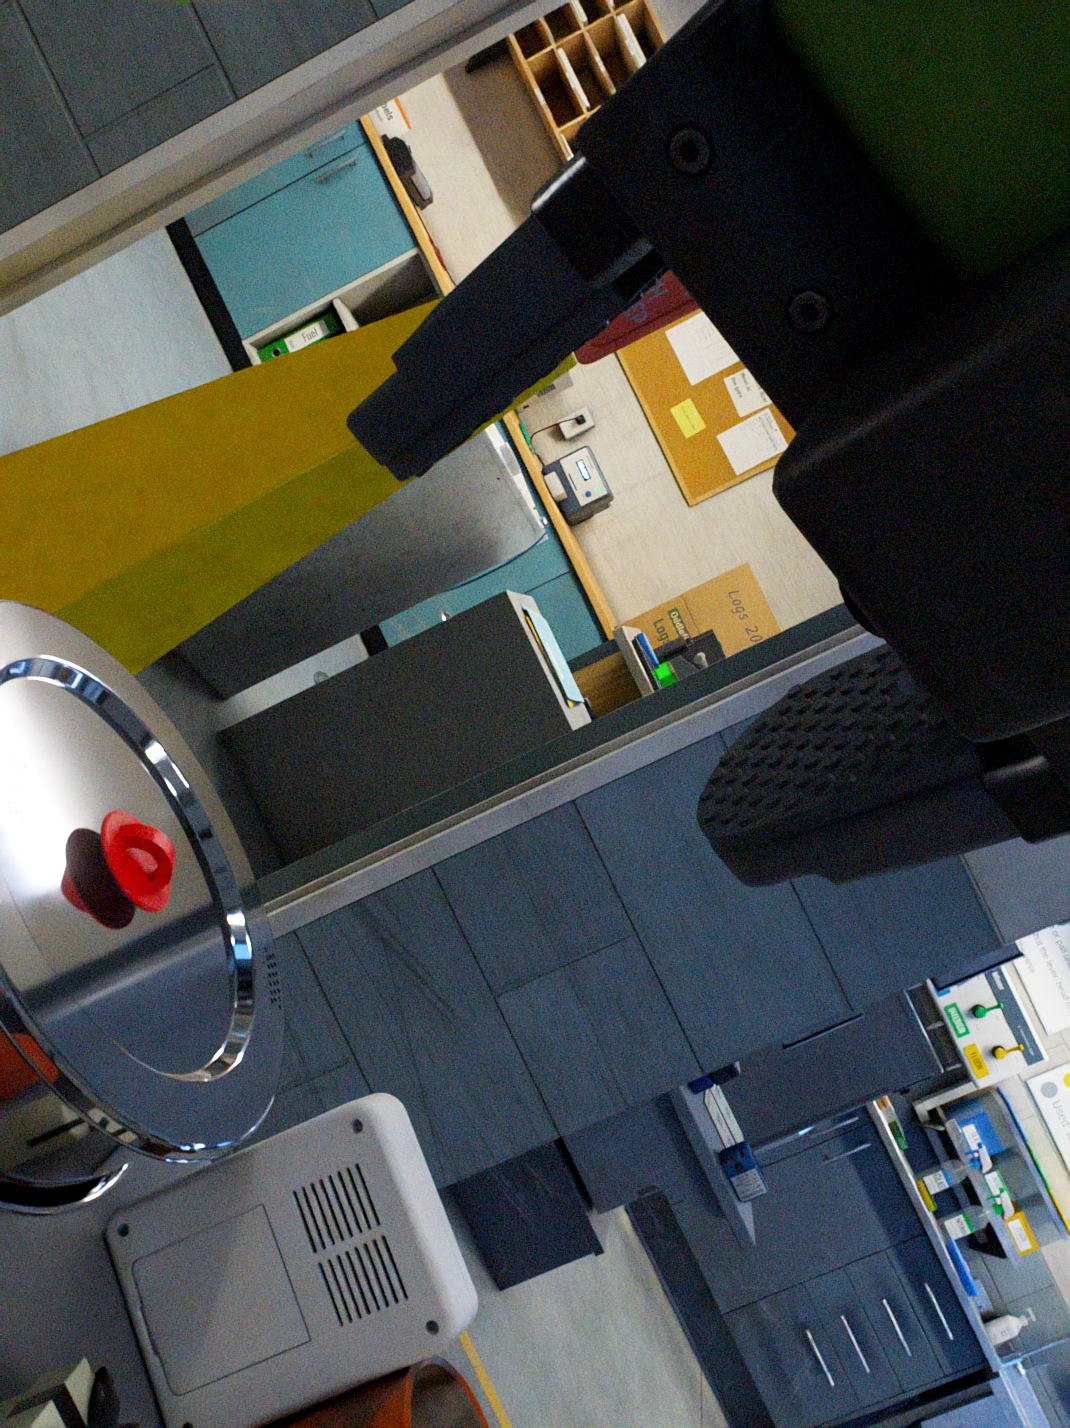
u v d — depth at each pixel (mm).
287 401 1514
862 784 165
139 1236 492
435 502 2791
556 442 4885
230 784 2860
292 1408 470
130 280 3891
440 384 154
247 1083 434
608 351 1644
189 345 4191
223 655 2960
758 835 177
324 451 1489
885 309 118
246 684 3047
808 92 112
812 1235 4357
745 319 125
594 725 1797
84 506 1520
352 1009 1709
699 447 4809
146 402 3511
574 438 4876
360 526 2786
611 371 4846
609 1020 1669
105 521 1510
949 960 1614
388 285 4618
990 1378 4284
